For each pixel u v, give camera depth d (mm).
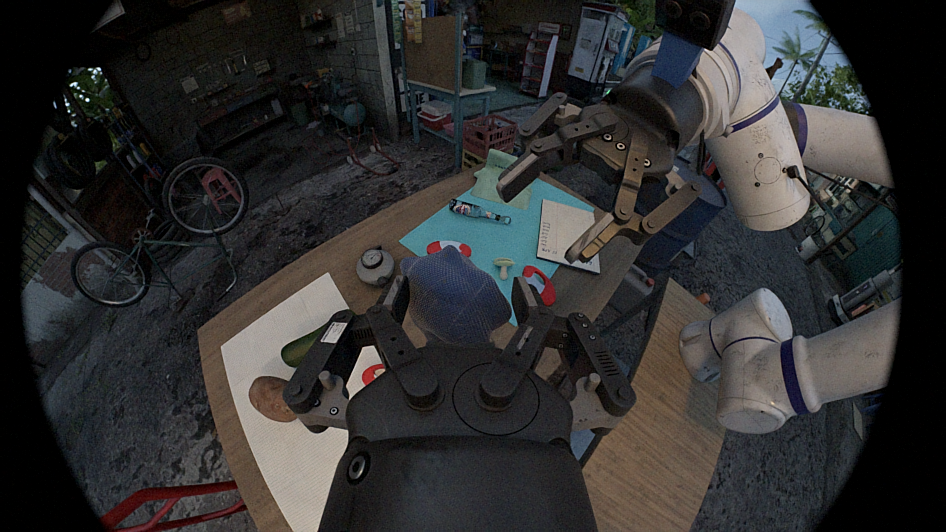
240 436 265
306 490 238
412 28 1418
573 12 3190
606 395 75
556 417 69
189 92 2080
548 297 435
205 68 2031
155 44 1152
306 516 214
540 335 98
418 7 1230
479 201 601
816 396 134
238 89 2708
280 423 291
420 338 396
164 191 872
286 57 2919
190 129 2469
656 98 108
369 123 2885
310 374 81
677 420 428
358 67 2229
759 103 97
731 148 142
